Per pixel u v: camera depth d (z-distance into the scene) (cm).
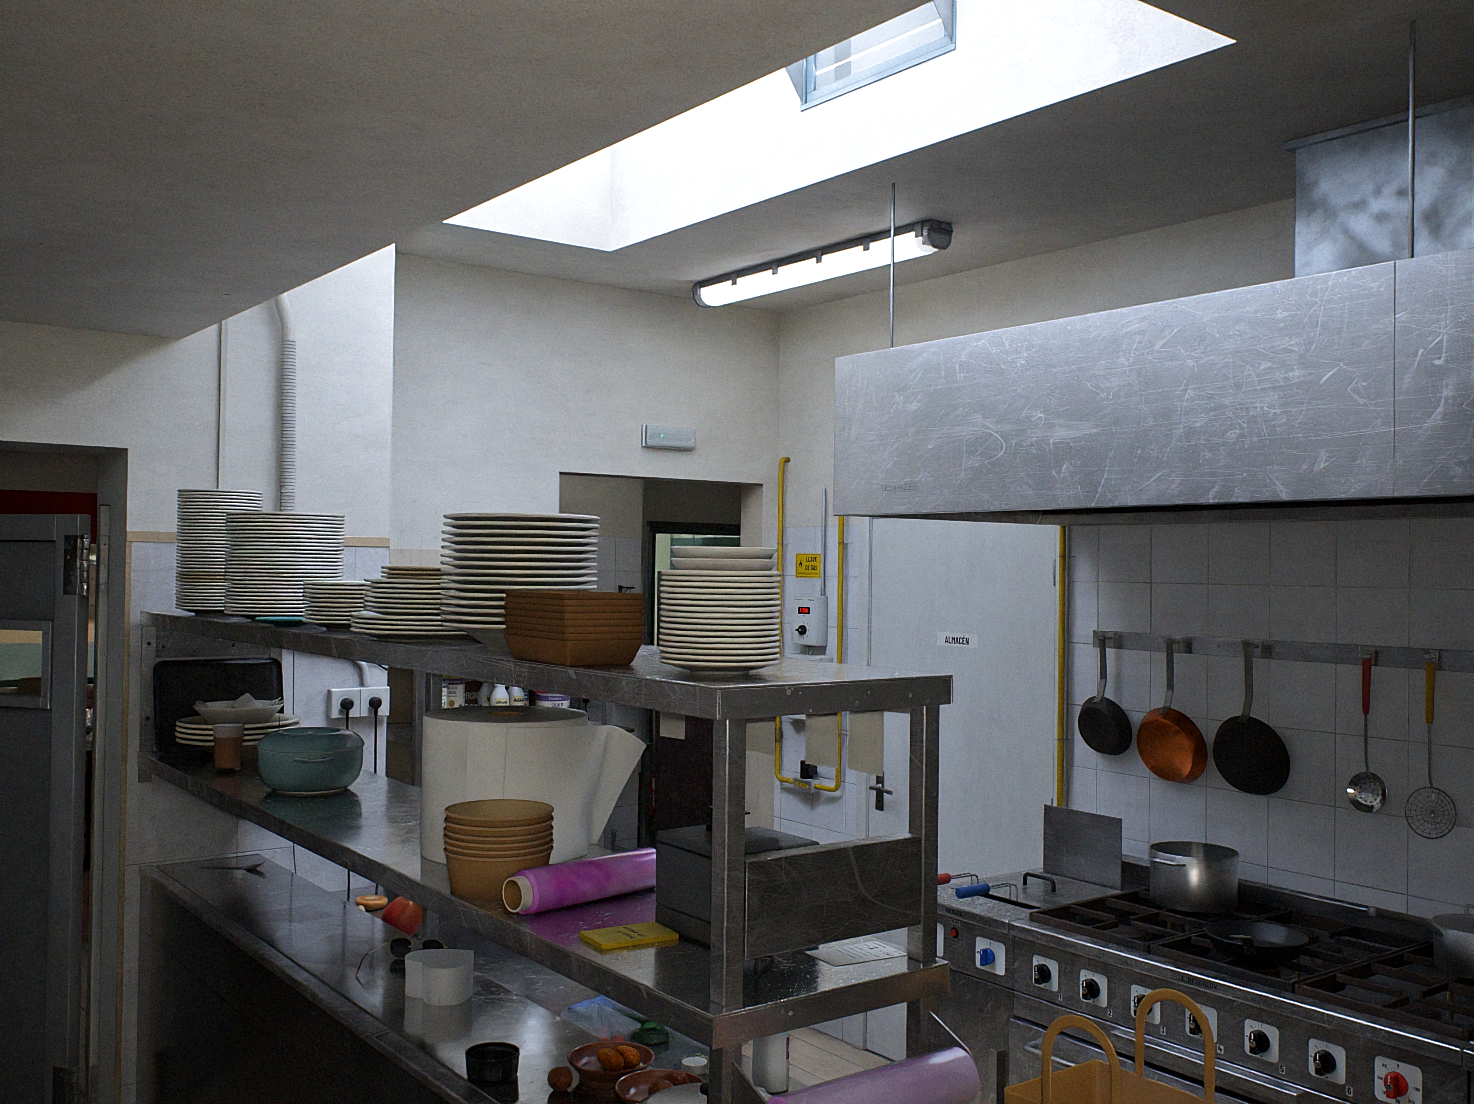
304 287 406.1
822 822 550.0
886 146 359.7
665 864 198.8
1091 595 445.6
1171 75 296.7
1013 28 325.2
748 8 152.0
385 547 420.9
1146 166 363.3
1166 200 396.2
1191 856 398.6
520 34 160.4
